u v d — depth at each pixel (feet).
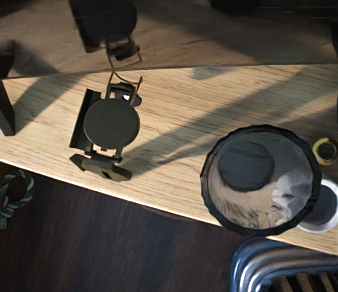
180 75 1.590
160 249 4.250
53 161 1.640
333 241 1.536
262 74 1.561
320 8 0.740
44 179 4.366
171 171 1.595
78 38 0.932
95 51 1.080
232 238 4.179
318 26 0.870
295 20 0.826
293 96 1.550
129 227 4.280
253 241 3.793
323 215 1.529
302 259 3.434
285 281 3.256
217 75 1.577
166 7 0.734
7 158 1.660
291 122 1.551
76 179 1.631
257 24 0.859
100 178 1.622
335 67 1.533
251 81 1.565
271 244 3.700
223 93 1.575
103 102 1.355
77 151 1.630
